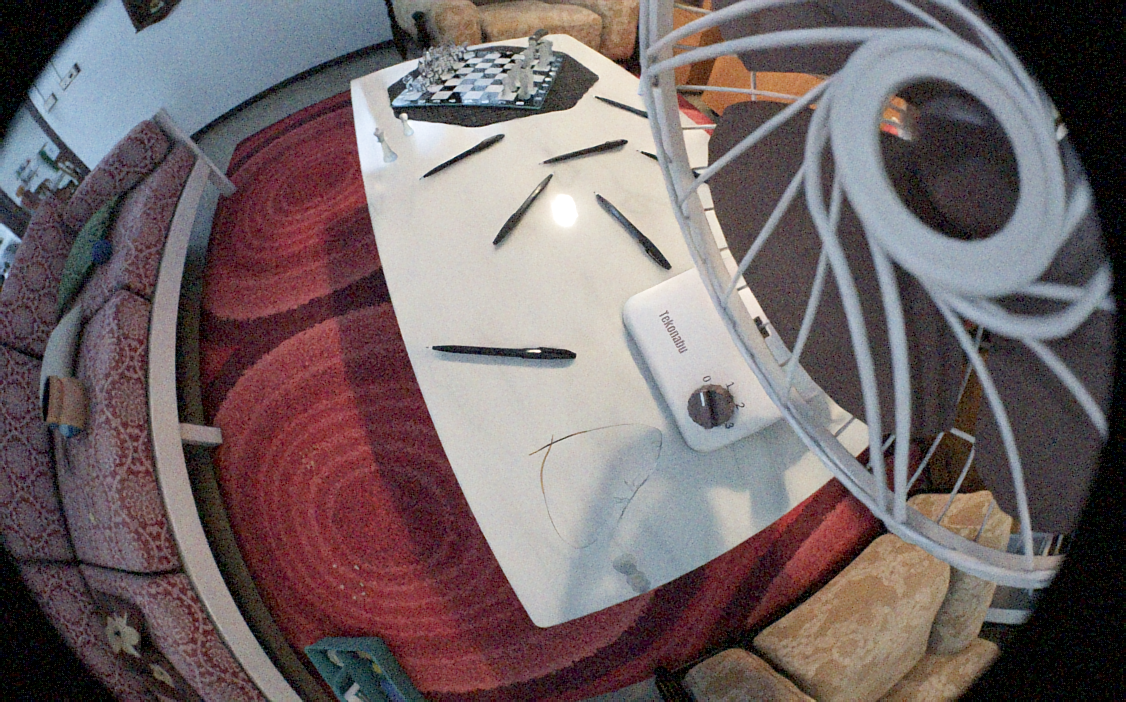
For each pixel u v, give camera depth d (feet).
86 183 1.264
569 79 1.731
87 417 1.061
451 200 1.382
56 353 0.963
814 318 0.521
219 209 3.376
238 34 2.725
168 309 2.042
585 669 1.804
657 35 0.462
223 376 2.608
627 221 1.298
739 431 0.915
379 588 2.052
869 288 0.380
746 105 0.385
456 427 1.083
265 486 2.289
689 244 0.572
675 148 0.660
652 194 1.393
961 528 0.919
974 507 0.900
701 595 2.015
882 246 0.195
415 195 1.398
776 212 0.311
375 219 1.359
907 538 0.257
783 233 0.498
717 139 0.504
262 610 1.852
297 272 2.959
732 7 0.178
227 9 1.976
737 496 0.991
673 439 1.064
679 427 1.039
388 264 1.281
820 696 0.658
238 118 4.377
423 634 1.918
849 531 2.075
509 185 1.405
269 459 2.372
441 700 1.638
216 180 3.083
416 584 2.082
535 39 1.881
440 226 1.336
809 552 2.056
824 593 1.524
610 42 3.410
